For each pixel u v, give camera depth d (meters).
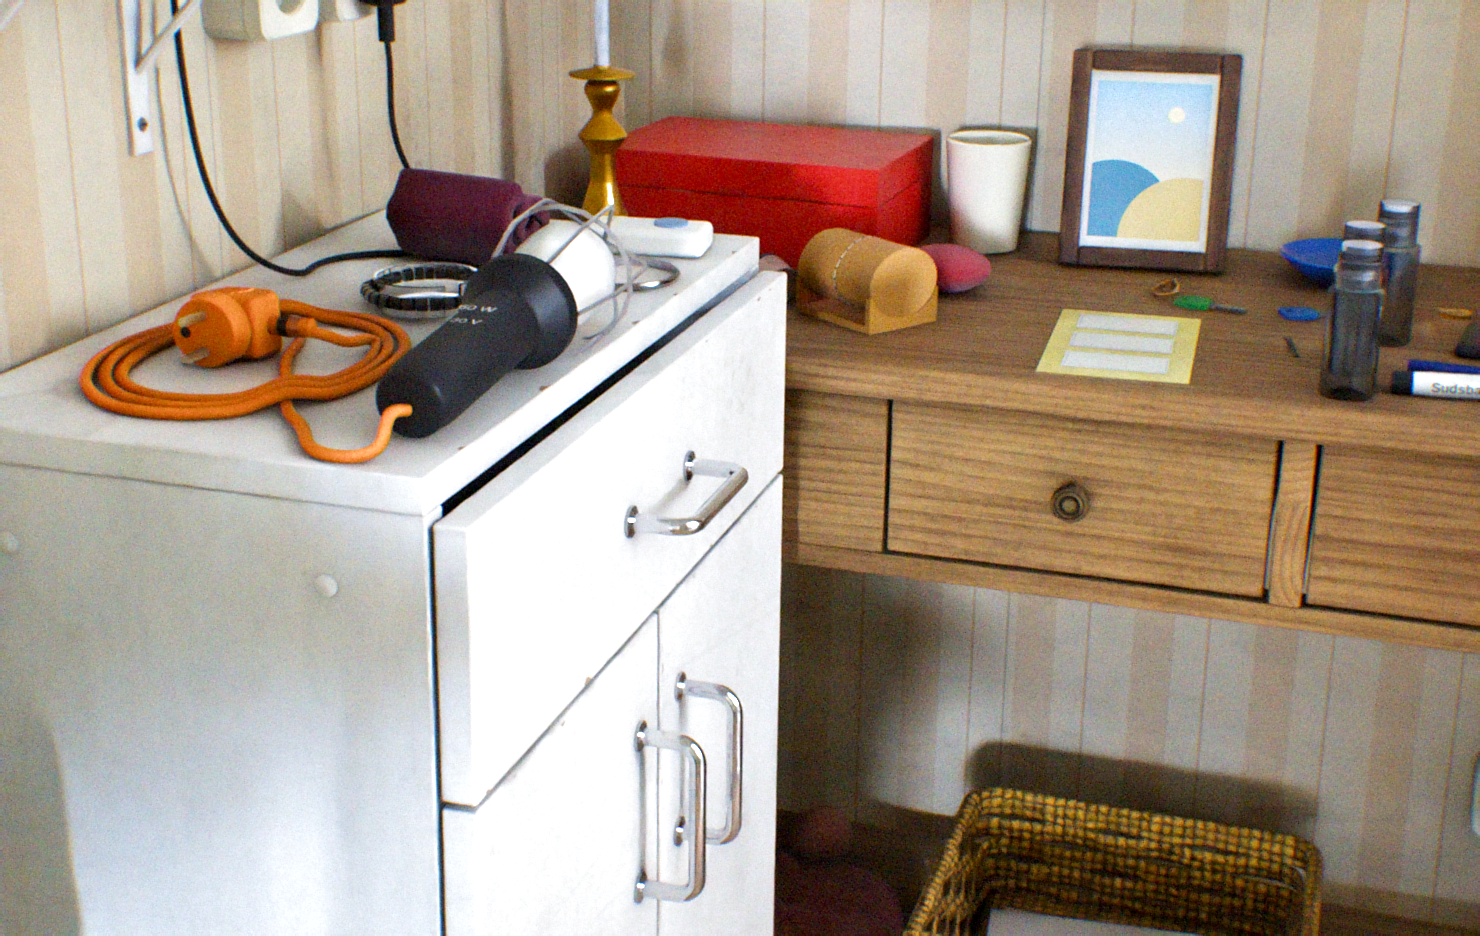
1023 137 1.715
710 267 1.281
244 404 0.986
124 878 1.029
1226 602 1.405
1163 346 1.446
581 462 1.036
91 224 1.129
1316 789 1.876
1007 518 1.437
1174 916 1.801
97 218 1.134
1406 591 1.368
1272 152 1.721
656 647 1.183
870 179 1.604
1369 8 1.666
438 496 0.926
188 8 1.125
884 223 1.635
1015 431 1.416
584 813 1.097
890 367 1.399
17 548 0.988
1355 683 1.836
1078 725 1.929
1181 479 1.391
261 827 0.994
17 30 1.054
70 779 1.021
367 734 0.960
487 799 0.971
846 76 1.811
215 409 0.982
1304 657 1.843
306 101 1.335
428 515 0.919
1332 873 1.896
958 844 1.750
